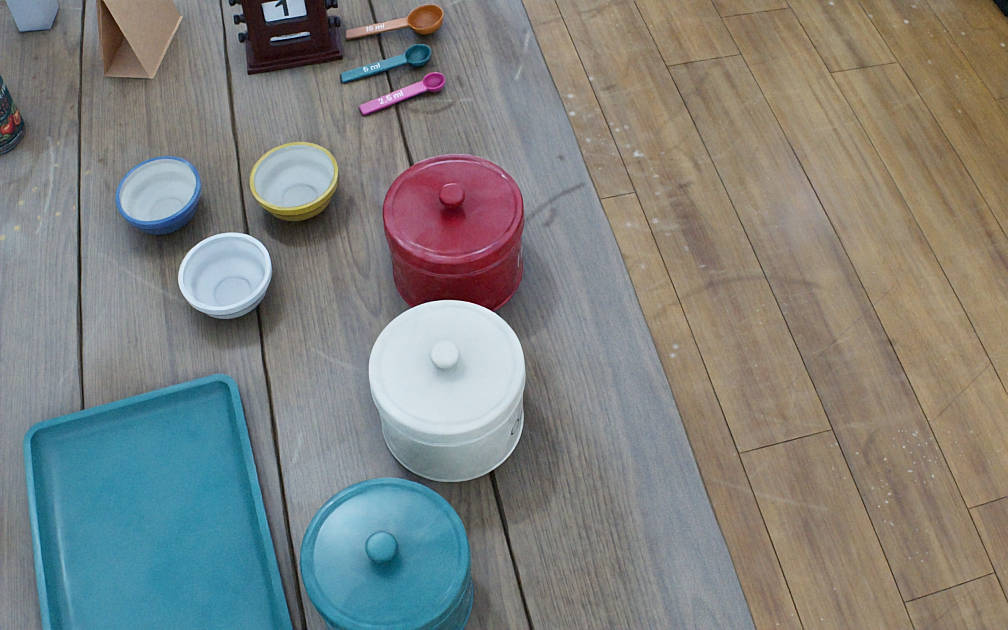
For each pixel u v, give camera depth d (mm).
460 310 904
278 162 1087
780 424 1830
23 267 1061
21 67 1231
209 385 962
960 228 2056
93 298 1037
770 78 2292
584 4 2434
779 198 2105
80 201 1108
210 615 856
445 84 1185
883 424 1822
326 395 972
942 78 2292
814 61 2322
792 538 1713
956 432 1808
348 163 1124
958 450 1788
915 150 2172
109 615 856
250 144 1144
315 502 914
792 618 1638
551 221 1075
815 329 1934
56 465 934
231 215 1090
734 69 2308
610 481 918
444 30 1235
